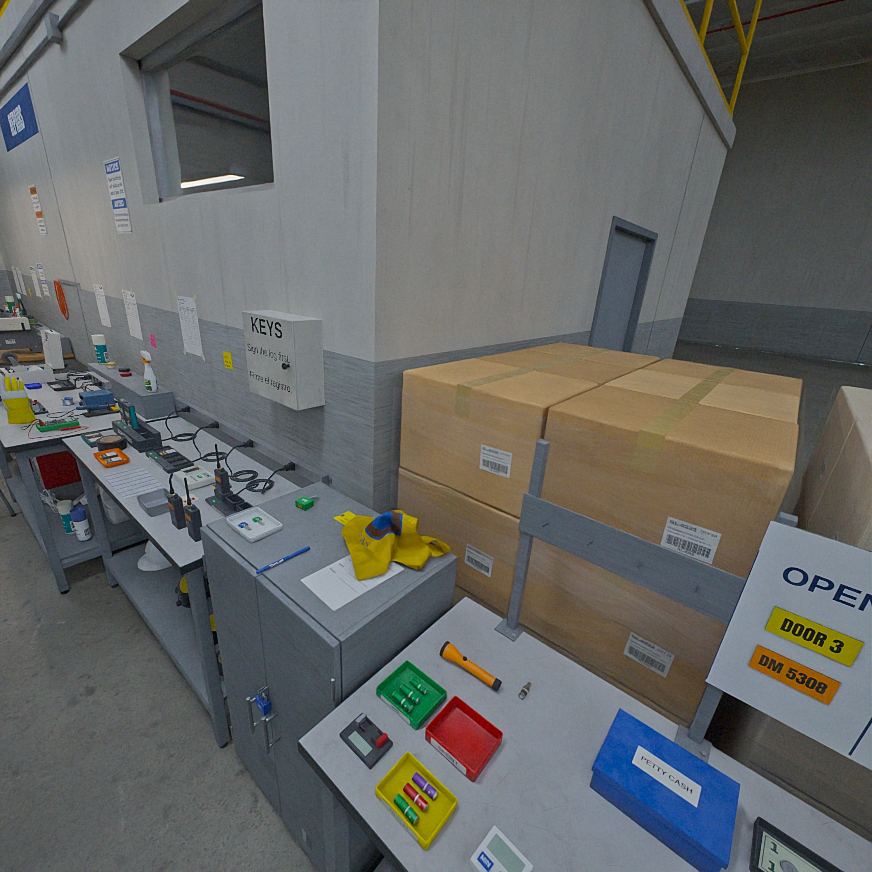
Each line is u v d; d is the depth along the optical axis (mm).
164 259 2139
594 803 759
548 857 684
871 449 904
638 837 716
